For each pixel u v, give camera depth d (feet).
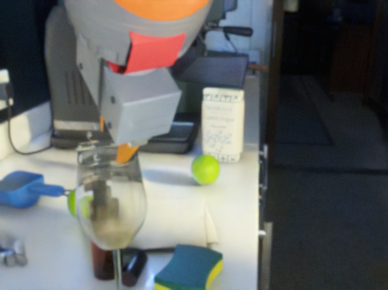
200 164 2.609
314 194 9.222
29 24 3.612
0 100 3.157
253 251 2.045
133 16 0.814
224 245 2.096
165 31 0.863
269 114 10.510
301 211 8.507
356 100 17.269
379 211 8.483
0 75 3.188
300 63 25.588
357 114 15.274
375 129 13.563
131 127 1.099
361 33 15.962
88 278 1.871
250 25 9.469
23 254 2.058
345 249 7.239
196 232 2.149
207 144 3.134
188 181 2.826
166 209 2.383
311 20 24.463
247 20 9.440
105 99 1.116
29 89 3.645
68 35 3.136
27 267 1.959
